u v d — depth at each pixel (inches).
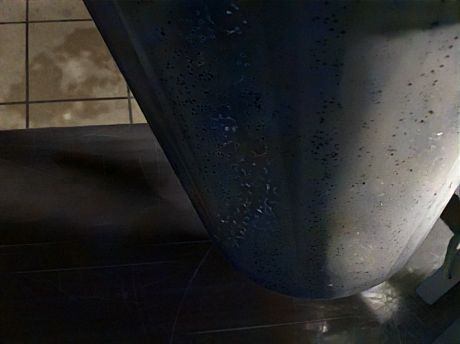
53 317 16.61
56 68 57.85
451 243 14.59
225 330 17.10
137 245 17.75
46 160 18.42
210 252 17.95
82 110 56.44
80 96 56.99
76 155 18.61
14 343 16.18
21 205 17.75
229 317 17.26
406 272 18.50
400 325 17.81
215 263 17.84
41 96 56.46
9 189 17.89
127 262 17.51
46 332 16.42
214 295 17.46
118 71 58.60
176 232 18.06
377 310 17.90
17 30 58.99
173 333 16.88
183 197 18.53
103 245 17.61
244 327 17.21
